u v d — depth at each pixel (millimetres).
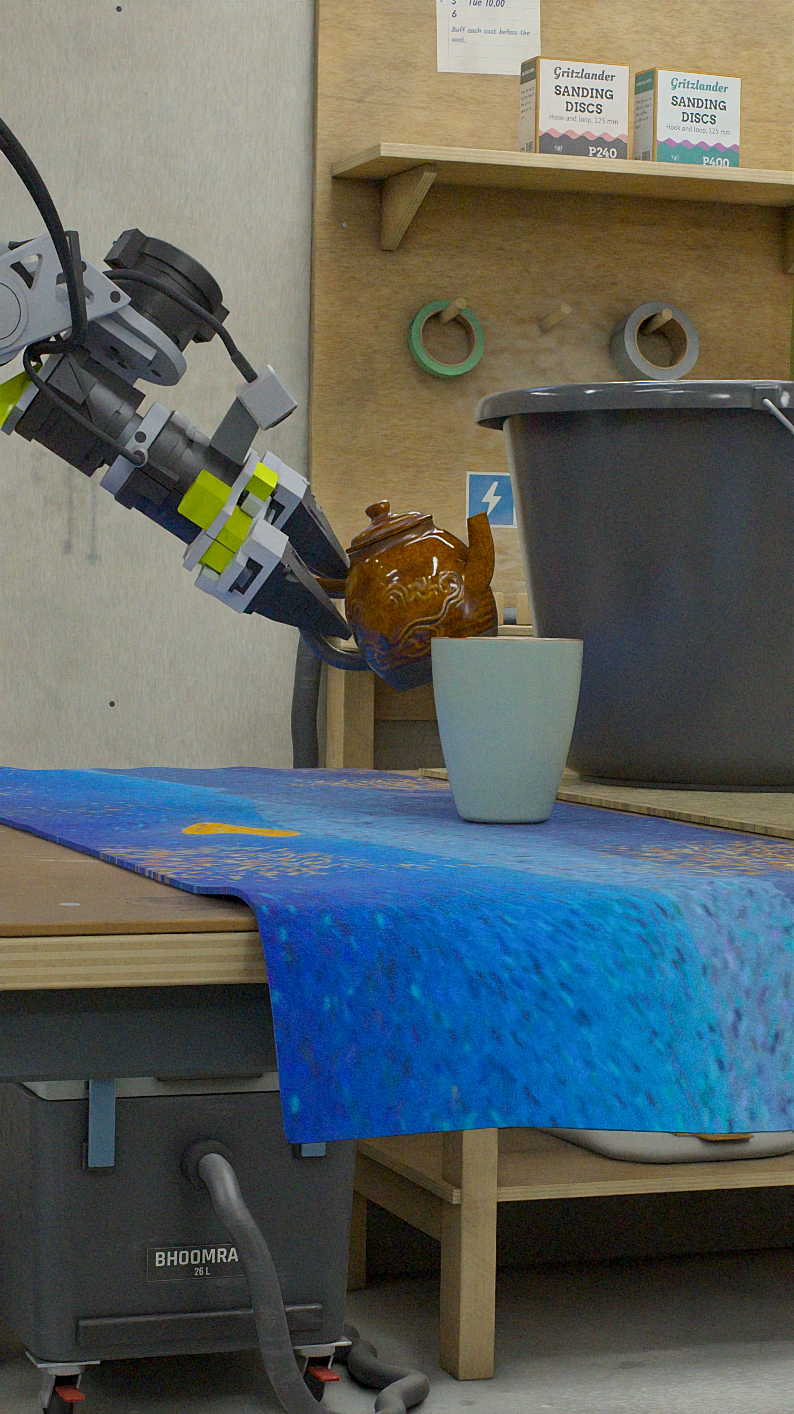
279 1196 3256
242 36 3878
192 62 3857
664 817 1625
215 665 3899
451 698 1493
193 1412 3317
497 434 3999
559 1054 1070
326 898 1090
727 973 1111
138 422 1662
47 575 3819
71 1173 3175
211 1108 3222
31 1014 1087
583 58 4020
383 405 3942
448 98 3956
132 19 3828
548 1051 1069
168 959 1063
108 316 1655
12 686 3809
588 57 4022
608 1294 3919
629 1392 3431
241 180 3885
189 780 1817
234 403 1667
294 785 1796
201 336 1701
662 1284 3982
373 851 1326
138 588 3860
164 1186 3211
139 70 3834
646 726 1777
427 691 3968
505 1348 3625
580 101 3861
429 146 3739
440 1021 1063
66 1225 3179
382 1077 1051
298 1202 3264
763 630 1744
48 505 3816
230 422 1663
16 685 3811
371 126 3922
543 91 3842
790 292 4138
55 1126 3169
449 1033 1061
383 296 3937
